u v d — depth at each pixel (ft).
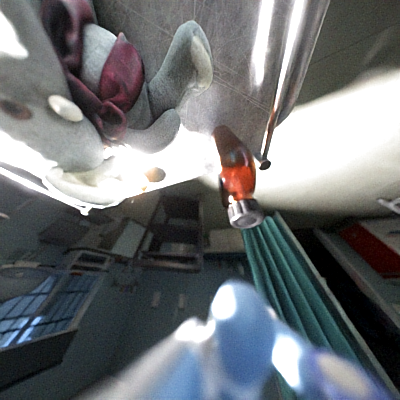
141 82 0.369
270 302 3.050
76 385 4.785
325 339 2.157
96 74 0.318
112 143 0.446
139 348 6.036
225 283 6.623
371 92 2.087
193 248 8.404
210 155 0.779
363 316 8.508
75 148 0.292
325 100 2.216
